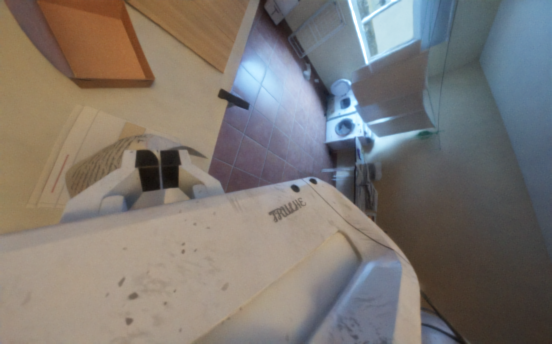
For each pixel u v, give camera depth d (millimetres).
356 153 2697
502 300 1575
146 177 67
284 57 2467
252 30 1927
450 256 1958
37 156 252
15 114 237
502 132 1929
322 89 3645
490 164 1933
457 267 1885
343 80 3007
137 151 69
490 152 1962
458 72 2445
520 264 1563
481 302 1669
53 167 243
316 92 3340
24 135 243
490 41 1967
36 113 254
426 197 2324
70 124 264
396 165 2755
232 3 628
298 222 63
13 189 231
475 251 1818
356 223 75
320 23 2320
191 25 484
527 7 1378
